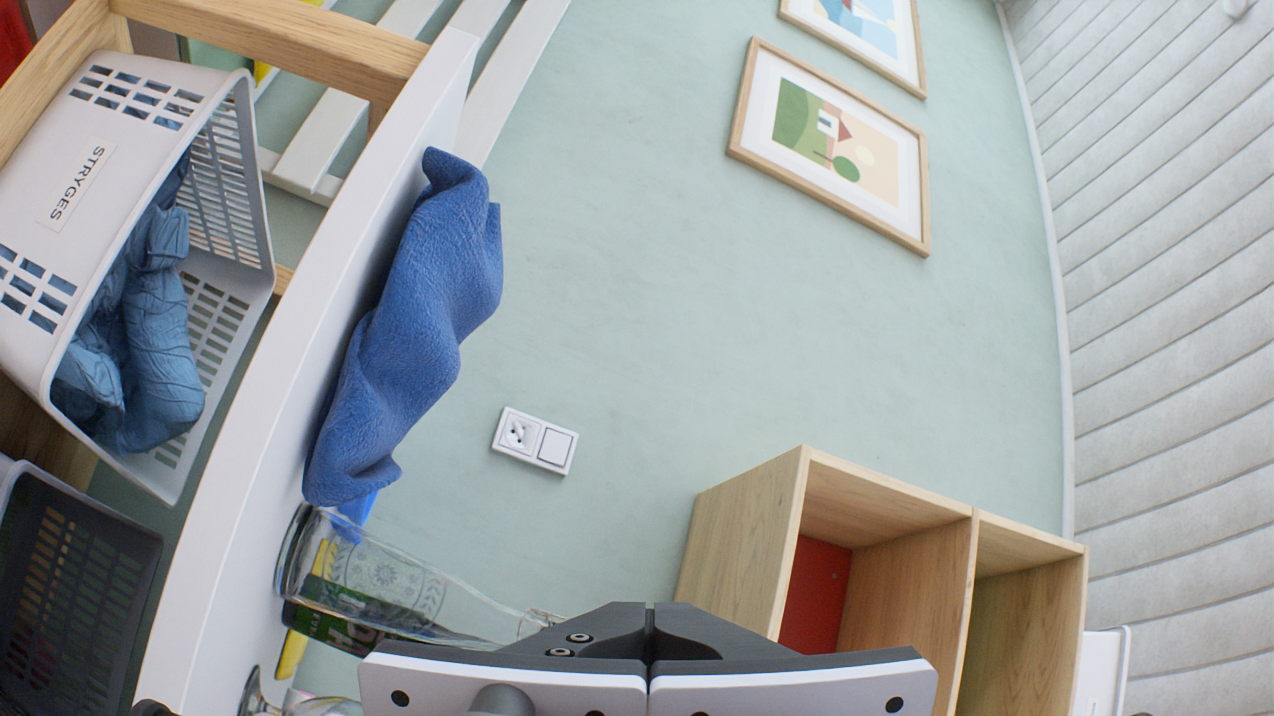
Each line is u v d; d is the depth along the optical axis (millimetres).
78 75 444
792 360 1229
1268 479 821
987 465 1306
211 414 723
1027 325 1536
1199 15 1235
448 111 519
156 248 622
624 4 1471
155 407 610
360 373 439
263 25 467
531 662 95
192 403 640
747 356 1198
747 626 744
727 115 1427
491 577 908
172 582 288
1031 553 956
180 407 624
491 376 1027
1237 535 856
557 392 1053
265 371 353
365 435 434
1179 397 1129
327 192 1002
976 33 2121
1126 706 930
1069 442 1417
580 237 1178
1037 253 1681
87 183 407
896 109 1680
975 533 849
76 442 664
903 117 1677
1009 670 956
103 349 575
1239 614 770
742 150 1367
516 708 82
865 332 1319
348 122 1042
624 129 1310
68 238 385
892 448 1232
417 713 88
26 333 346
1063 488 1371
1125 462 1229
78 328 508
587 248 1174
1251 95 1042
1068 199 1712
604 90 1336
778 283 1288
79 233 390
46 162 401
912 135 1637
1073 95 1780
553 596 926
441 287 485
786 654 120
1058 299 1621
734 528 887
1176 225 1259
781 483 817
